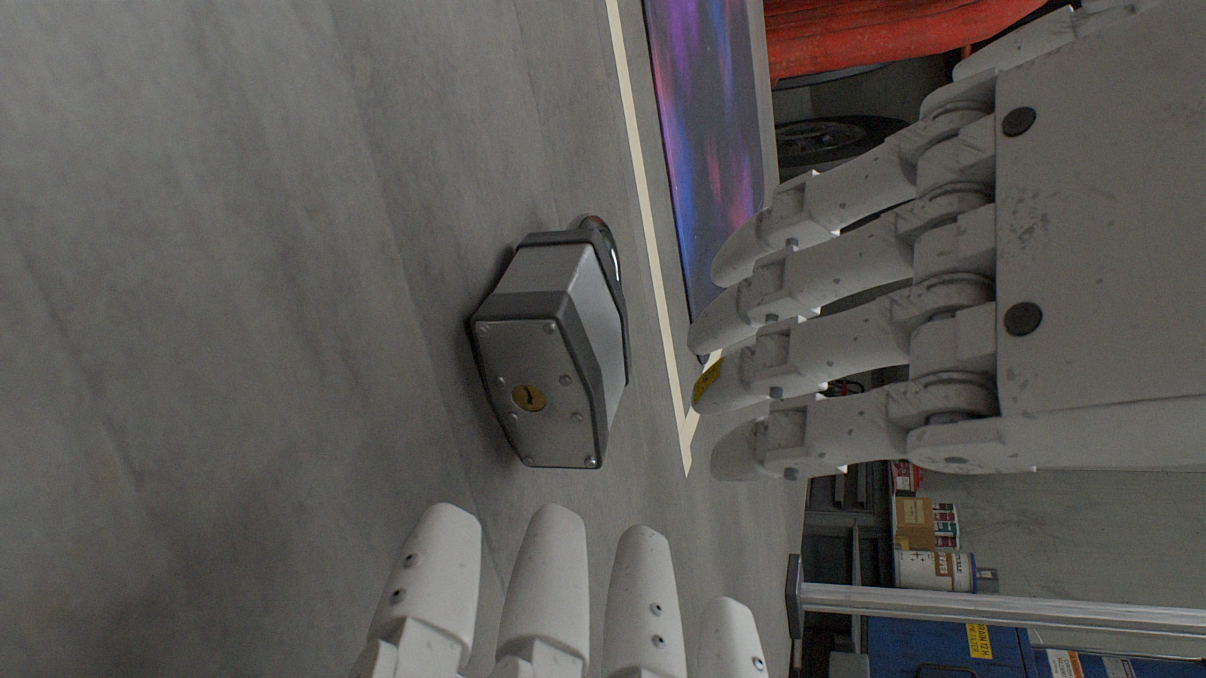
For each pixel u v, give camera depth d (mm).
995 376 141
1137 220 122
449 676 104
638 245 363
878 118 4118
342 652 158
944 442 136
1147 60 131
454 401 202
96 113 113
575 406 211
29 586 102
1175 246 116
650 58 394
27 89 104
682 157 445
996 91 153
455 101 210
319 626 152
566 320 199
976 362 137
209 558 128
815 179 193
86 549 109
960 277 148
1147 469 3495
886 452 151
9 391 100
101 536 111
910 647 2194
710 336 218
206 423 129
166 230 123
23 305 102
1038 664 2128
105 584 111
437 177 199
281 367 145
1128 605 719
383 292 176
